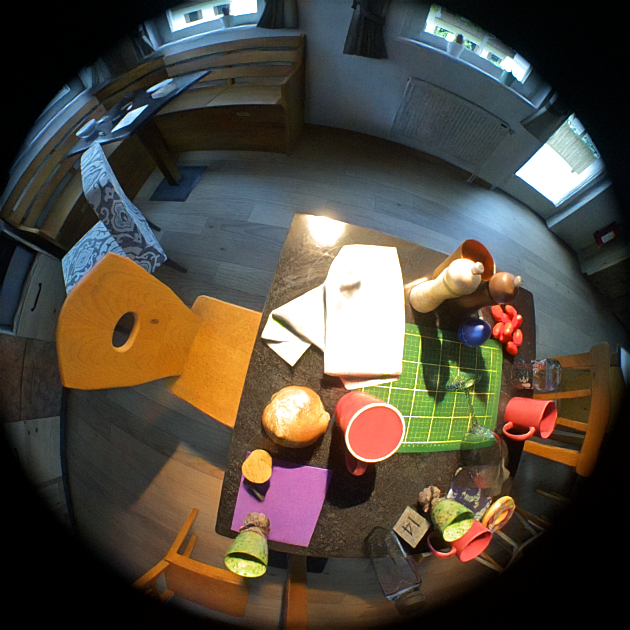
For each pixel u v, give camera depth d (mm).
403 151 1510
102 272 287
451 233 1293
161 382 997
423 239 1264
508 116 757
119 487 780
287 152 1389
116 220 571
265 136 1289
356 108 1242
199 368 601
